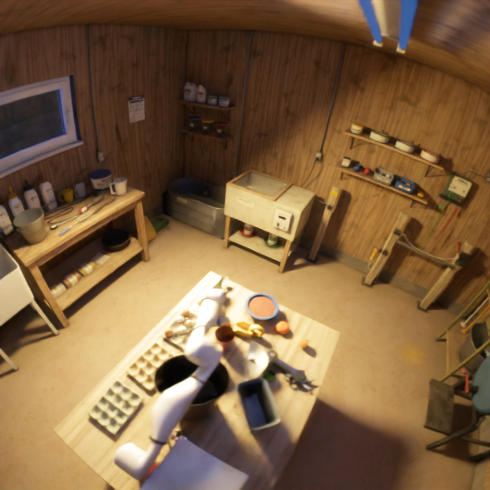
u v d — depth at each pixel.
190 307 1.448
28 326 1.989
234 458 0.871
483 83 1.242
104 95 2.054
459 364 1.707
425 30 0.763
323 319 2.498
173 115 2.985
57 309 1.920
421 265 2.656
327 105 2.304
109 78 2.001
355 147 2.398
